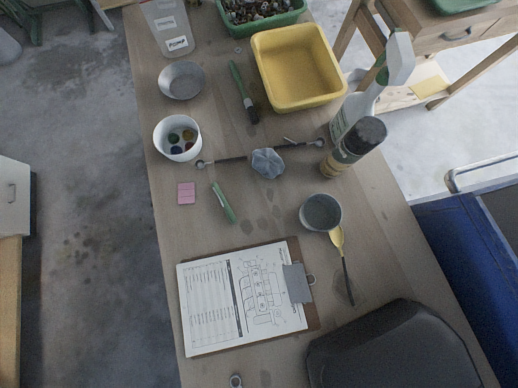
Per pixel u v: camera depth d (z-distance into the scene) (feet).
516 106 5.144
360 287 1.564
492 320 1.446
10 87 5.486
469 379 1.149
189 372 1.431
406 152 4.843
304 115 1.976
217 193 1.719
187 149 1.875
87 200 4.619
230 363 1.443
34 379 3.726
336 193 1.765
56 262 4.268
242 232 1.685
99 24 6.064
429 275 1.581
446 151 4.837
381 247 1.641
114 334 3.903
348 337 1.320
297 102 1.786
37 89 5.458
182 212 1.736
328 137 1.910
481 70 3.945
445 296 1.540
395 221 1.695
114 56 5.730
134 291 4.101
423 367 1.124
